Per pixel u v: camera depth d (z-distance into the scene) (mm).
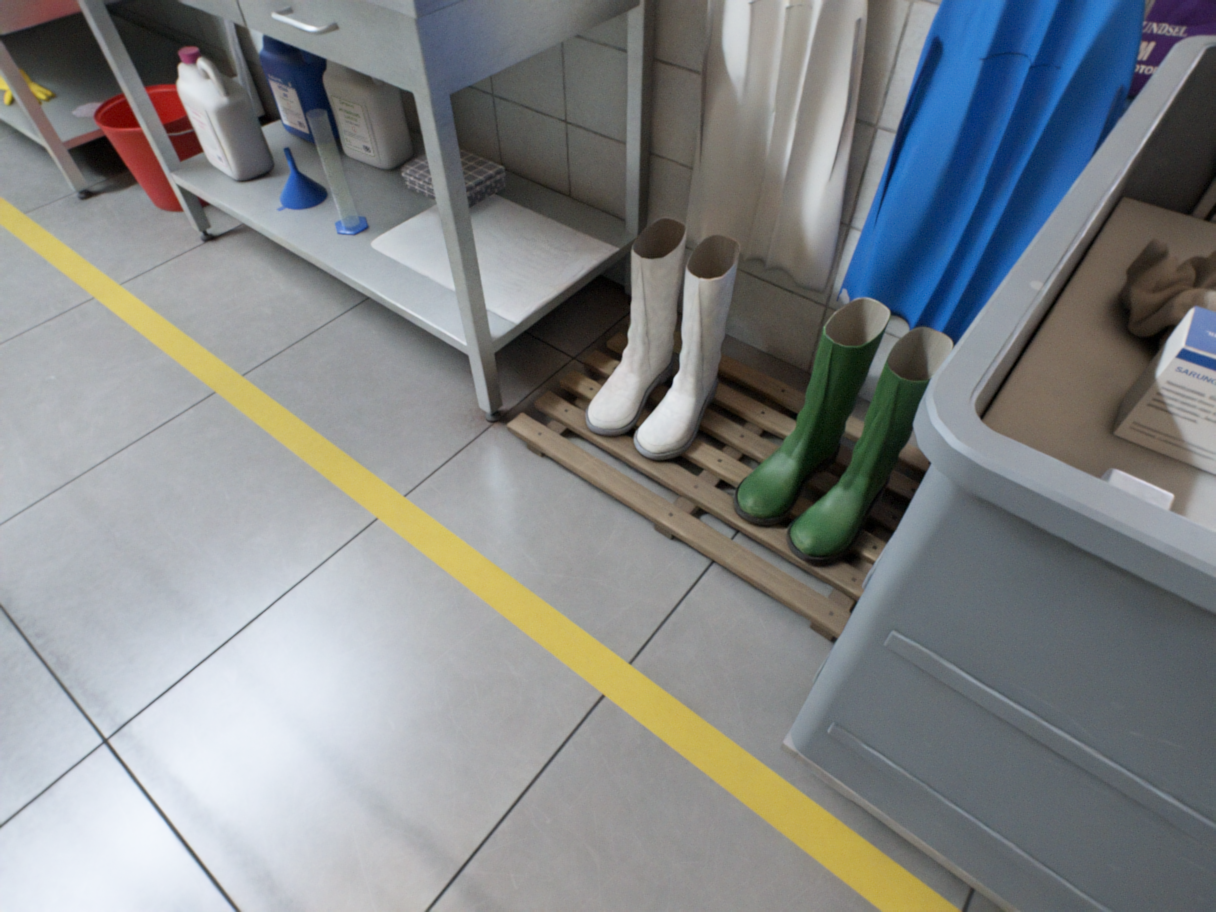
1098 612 509
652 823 1092
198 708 1214
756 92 1328
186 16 2577
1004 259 1243
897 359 1237
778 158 1399
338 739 1179
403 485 1523
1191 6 2150
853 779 916
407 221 1781
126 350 1814
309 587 1364
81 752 1169
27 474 1552
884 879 1041
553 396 1628
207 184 1913
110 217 2220
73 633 1307
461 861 1061
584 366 1718
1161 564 424
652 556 1402
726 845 1072
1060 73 1014
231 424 1643
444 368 1759
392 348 1809
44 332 1863
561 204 1831
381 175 1935
